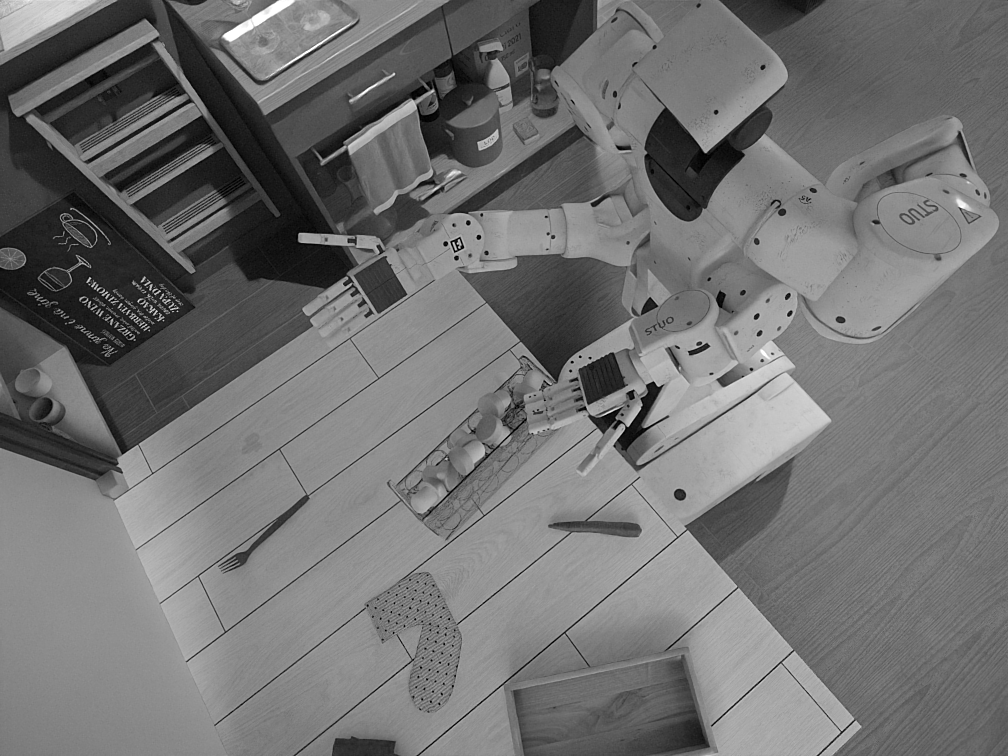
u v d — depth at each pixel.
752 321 0.769
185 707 1.030
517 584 1.108
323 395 1.305
